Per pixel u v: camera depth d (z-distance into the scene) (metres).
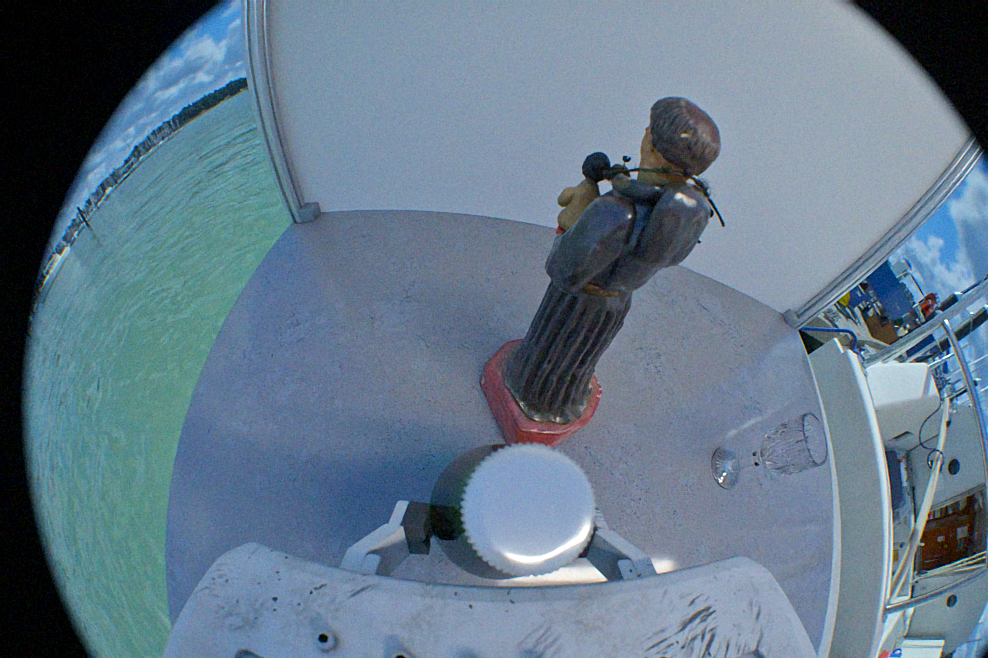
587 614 0.067
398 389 0.285
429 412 0.283
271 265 0.306
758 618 0.058
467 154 0.308
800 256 0.369
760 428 0.372
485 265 0.371
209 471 0.194
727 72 0.138
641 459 0.312
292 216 0.330
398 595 0.064
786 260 0.391
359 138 0.253
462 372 0.307
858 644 0.217
